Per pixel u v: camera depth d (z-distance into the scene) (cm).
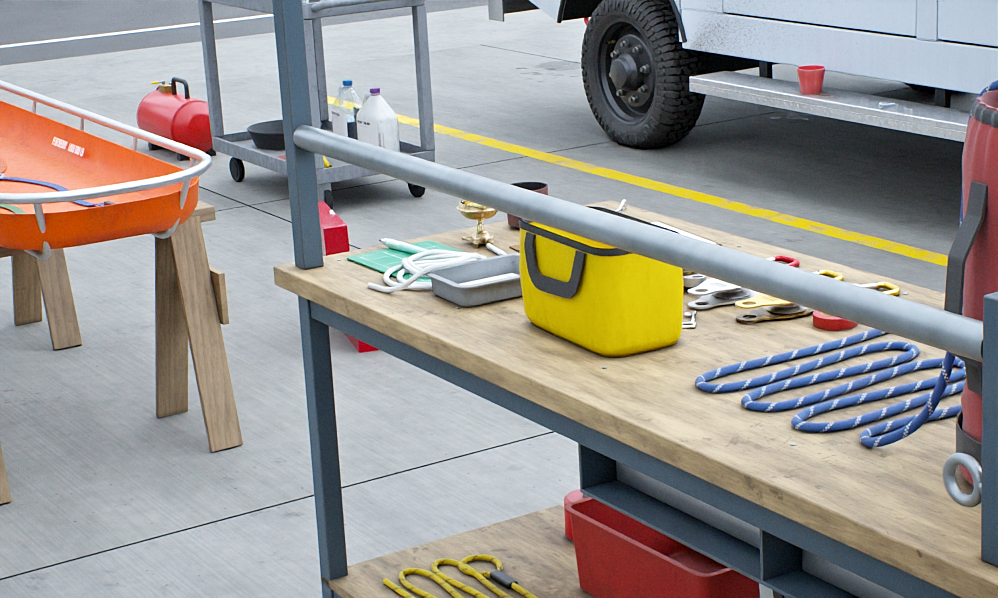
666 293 291.5
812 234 707.4
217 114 842.6
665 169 828.0
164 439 528.1
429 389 557.5
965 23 684.5
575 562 369.5
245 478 496.0
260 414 544.0
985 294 225.2
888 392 267.3
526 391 285.7
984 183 221.6
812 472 242.4
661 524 276.6
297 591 427.2
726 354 290.4
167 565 445.1
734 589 326.3
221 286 513.6
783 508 238.0
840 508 230.8
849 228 713.1
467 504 470.8
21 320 644.2
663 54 839.4
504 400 298.9
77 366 597.1
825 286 229.1
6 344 624.1
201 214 515.7
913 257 669.3
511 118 961.1
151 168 514.7
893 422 254.9
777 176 803.3
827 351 289.3
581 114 961.7
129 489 493.1
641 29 848.3
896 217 725.3
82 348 615.3
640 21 847.3
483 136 919.9
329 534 365.4
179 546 455.4
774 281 236.0
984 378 208.7
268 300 658.7
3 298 678.8
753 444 252.9
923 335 215.4
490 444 510.6
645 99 864.9
